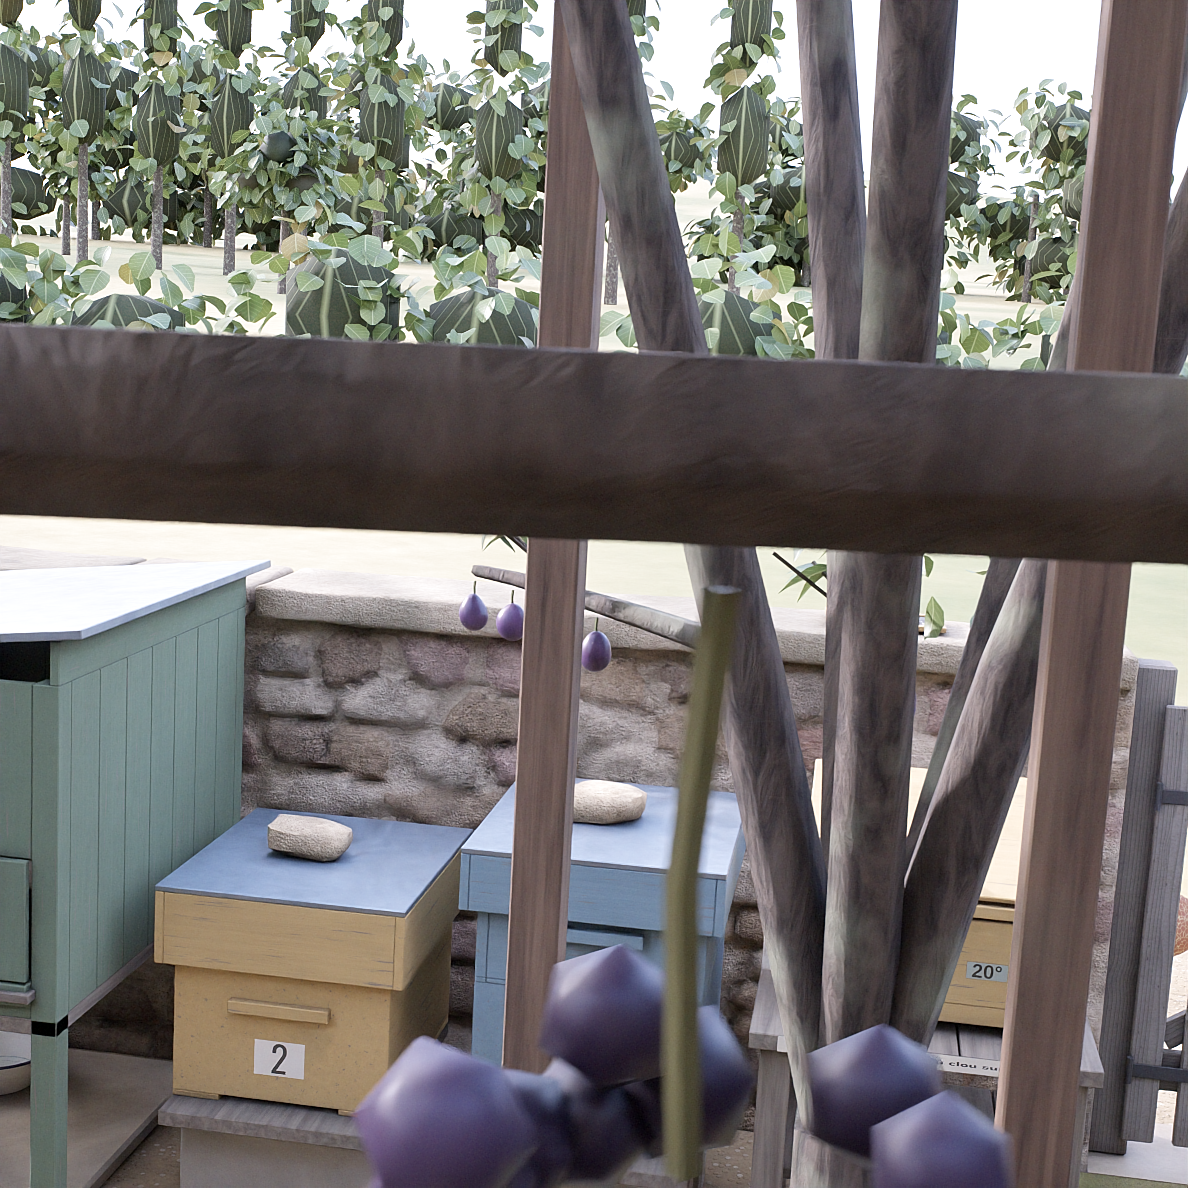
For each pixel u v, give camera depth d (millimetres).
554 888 1865
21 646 4065
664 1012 174
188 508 172
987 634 1710
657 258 1503
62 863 3143
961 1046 3034
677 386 158
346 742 4041
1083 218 1301
